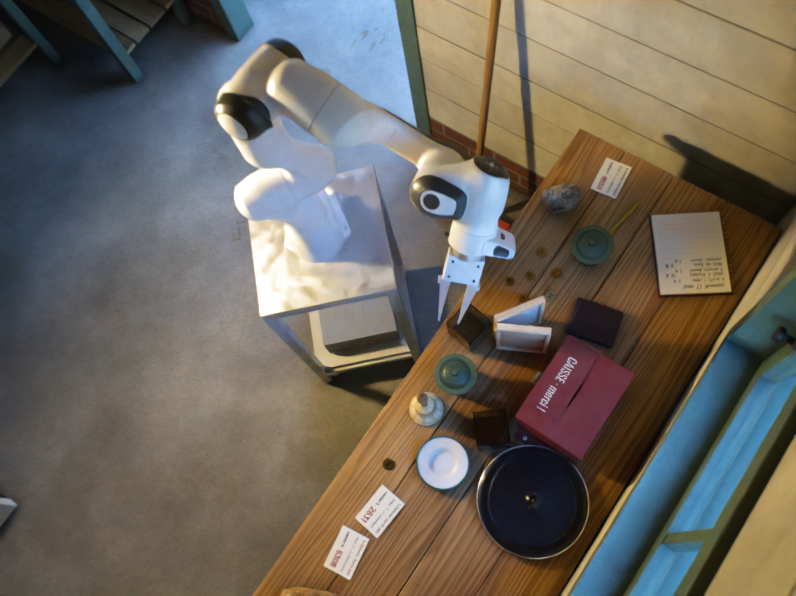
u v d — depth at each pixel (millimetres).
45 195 3207
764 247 1769
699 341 1720
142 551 2648
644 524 1370
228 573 2580
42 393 2906
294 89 1294
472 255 1401
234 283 2938
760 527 607
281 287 1992
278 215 1711
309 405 2732
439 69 2461
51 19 3531
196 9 3323
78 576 2653
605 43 1853
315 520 1716
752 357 1438
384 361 2607
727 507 687
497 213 1353
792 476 608
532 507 1634
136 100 3301
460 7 2098
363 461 1743
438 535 1666
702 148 1970
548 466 1659
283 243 2034
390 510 1696
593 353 1621
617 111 2060
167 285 2979
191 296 2948
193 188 3109
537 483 1651
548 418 1591
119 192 3157
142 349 2904
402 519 1688
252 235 2056
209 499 2674
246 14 3263
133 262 3036
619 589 1341
